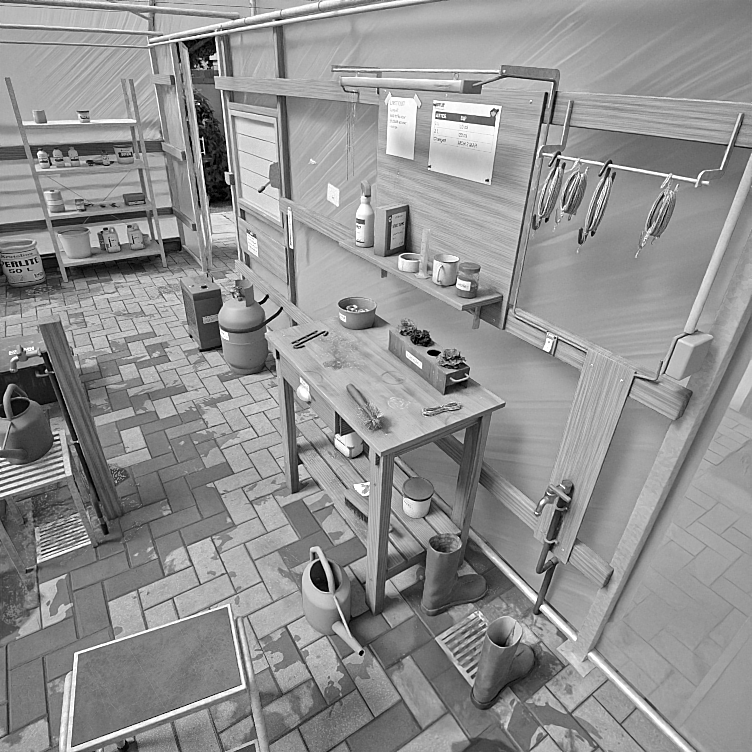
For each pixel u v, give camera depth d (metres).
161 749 1.451
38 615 1.801
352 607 1.880
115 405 2.957
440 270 1.545
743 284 1.005
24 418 1.859
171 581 1.947
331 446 2.324
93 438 1.983
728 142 0.933
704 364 1.112
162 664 1.140
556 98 1.213
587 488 1.440
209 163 7.405
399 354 1.836
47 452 1.969
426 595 1.816
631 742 1.506
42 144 4.455
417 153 1.688
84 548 2.063
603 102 1.117
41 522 2.173
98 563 2.003
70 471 1.879
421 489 1.939
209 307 3.414
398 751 1.473
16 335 3.686
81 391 1.872
